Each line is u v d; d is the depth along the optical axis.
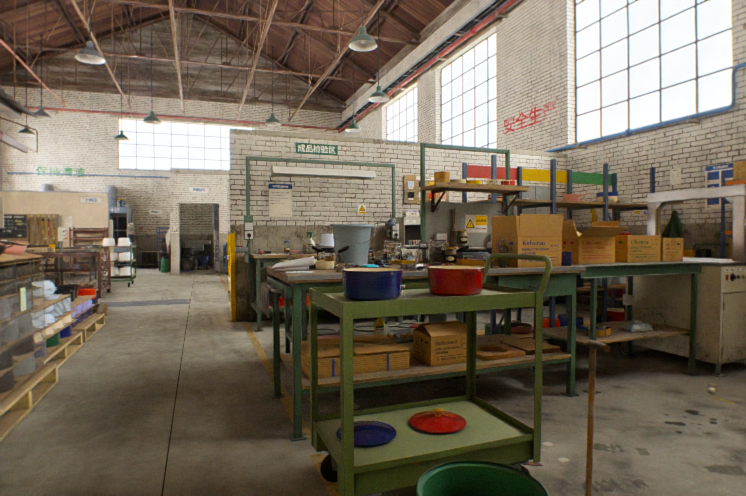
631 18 6.578
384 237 6.535
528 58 8.457
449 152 6.861
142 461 2.145
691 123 5.625
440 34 11.519
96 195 13.226
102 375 3.512
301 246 6.128
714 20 5.472
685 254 5.088
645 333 3.391
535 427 1.805
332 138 6.232
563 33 7.617
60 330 3.894
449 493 1.264
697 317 3.541
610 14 6.895
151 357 4.066
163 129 17.304
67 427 2.521
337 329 4.127
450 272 1.856
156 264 16.882
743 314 3.479
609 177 4.973
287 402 2.954
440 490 1.248
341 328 1.532
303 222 6.131
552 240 2.947
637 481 1.943
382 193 6.509
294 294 2.384
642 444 2.297
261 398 3.029
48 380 3.266
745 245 3.463
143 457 2.186
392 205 6.128
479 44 10.235
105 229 12.939
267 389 3.212
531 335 4.166
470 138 10.661
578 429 2.500
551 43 7.888
